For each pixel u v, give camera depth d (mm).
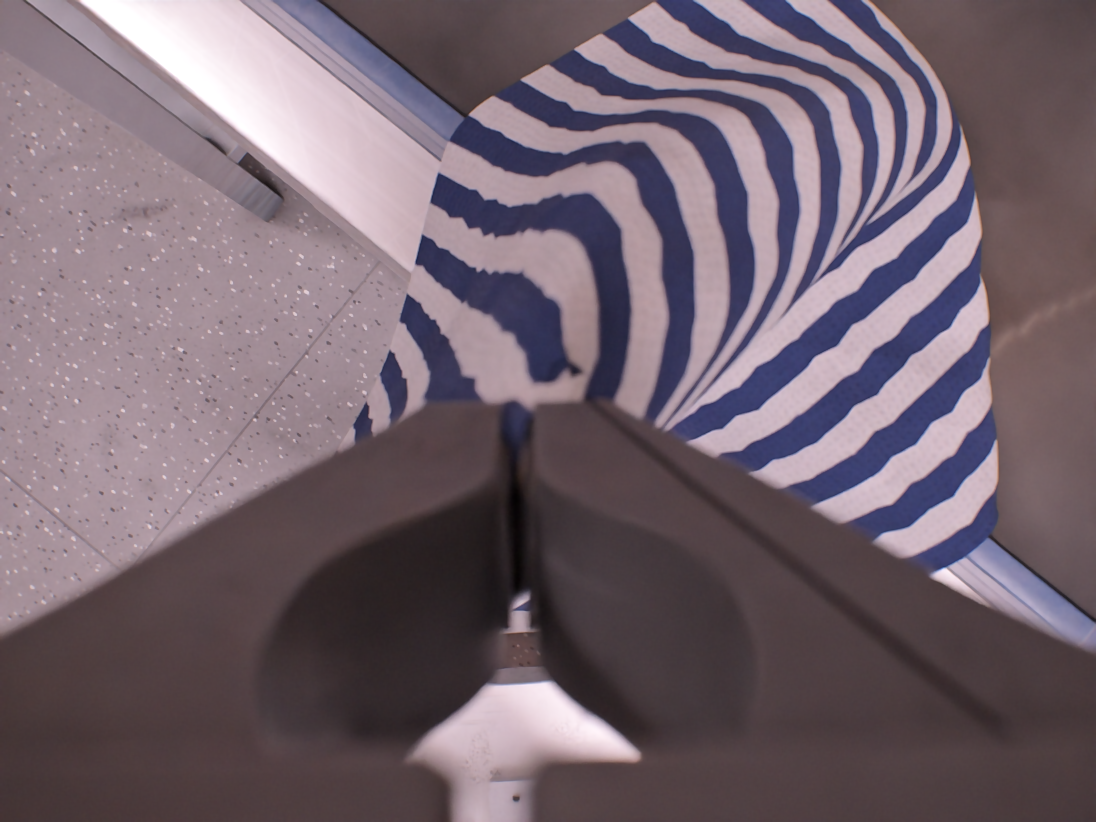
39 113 1232
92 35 1027
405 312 247
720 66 219
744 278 145
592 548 72
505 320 124
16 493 1226
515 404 99
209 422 1220
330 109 281
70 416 1225
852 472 234
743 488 73
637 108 199
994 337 243
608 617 73
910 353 236
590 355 112
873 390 234
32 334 1228
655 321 125
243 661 51
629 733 76
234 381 1219
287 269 1219
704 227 142
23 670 50
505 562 81
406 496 73
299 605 59
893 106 199
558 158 198
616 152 152
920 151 209
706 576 62
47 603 1223
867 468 233
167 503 1220
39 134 1232
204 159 980
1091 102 243
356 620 67
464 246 220
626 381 119
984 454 235
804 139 170
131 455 1222
